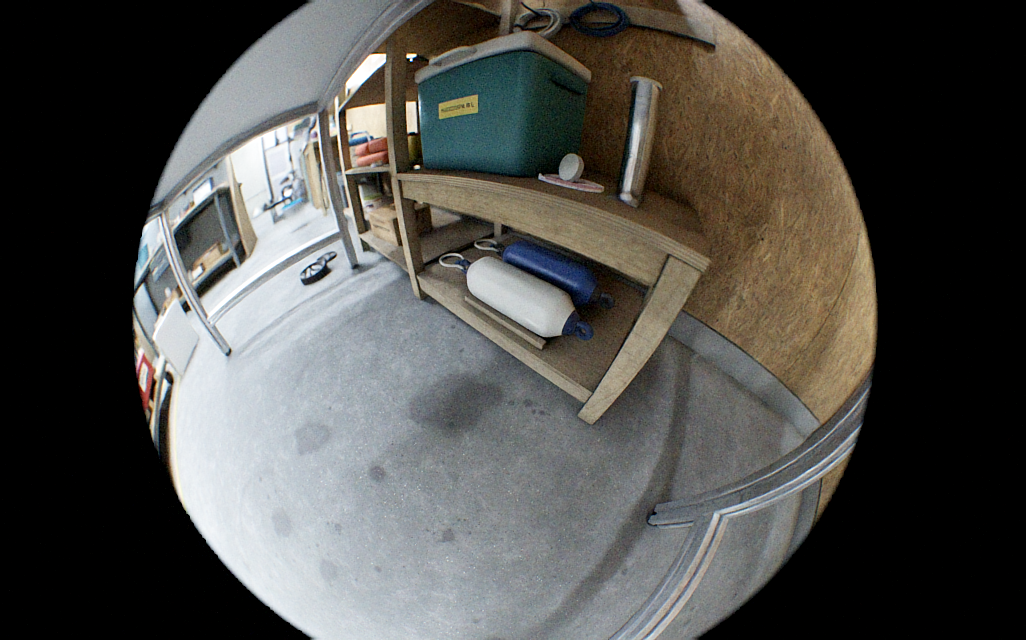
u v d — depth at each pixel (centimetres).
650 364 62.3
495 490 38.3
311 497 28.6
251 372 48.3
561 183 33.0
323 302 78.1
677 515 22.2
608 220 24.6
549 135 34.2
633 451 43.4
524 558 27.3
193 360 38.4
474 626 13.5
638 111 21.1
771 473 8.9
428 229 97.4
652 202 35.4
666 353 65.4
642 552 24.4
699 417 47.3
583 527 31.6
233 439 28.3
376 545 25.4
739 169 28.4
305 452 36.5
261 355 54.6
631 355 32.2
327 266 97.4
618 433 47.2
